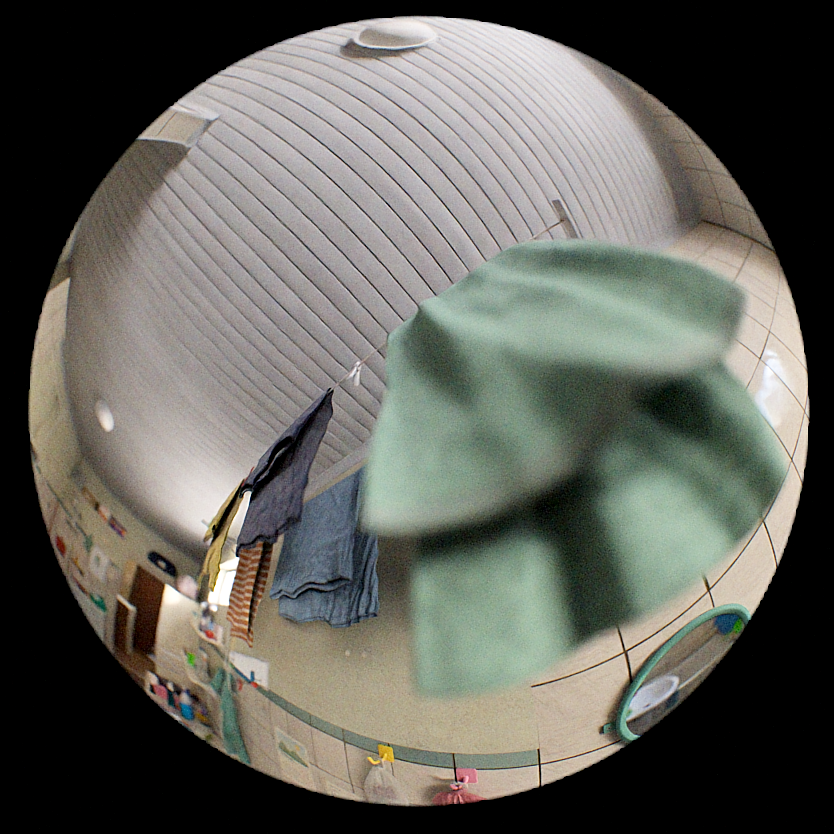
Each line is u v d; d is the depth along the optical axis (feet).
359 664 1.137
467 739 0.388
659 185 0.989
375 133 1.137
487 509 0.274
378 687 0.920
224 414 2.670
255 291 1.895
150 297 1.511
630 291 0.299
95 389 1.797
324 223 1.643
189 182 0.870
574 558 0.265
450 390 0.508
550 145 1.136
